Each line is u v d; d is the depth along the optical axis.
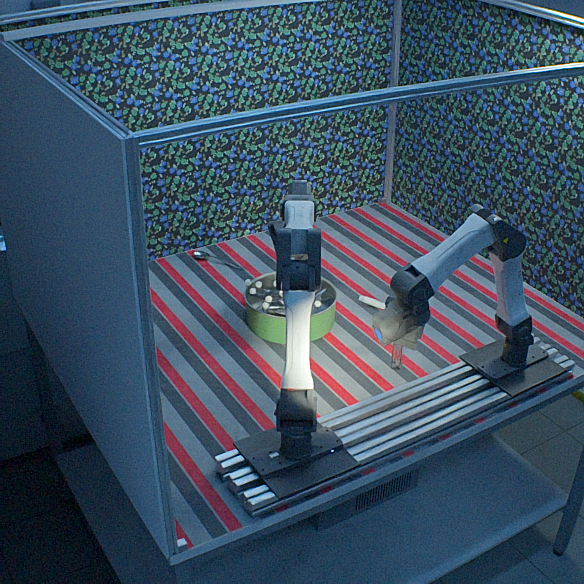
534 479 2.497
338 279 2.416
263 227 2.691
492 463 2.570
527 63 2.158
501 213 2.422
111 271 1.267
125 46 2.162
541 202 2.261
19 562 2.458
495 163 2.387
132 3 2.095
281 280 1.641
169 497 1.405
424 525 2.335
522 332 1.859
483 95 2.351
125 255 1.176
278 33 2.395
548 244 2.279
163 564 2.197
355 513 2.369
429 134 2.624
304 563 2.210
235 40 2.331
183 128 1.107
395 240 2.645
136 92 2.242
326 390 1.941
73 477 2.500
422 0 2.464
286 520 1.624
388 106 2.742
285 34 2.409
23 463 2.879
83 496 2.427
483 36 2.278
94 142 1.178
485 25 2.258
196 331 2.164
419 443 1.751
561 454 2.936
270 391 1.937
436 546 2.260
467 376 1.961
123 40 2.151
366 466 1.686
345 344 2.114
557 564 2.461
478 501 2.418
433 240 2.648
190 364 2.031
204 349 2.090
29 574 2.416
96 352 1.512
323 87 2.569
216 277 2.422
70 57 2.093
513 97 2.244
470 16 2.300
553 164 2.180
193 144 2.415
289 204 1.782
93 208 1.271
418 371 2.009
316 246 1.620
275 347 2.101
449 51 2.426
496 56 2.256
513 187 2.346
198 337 2.139
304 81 2.521
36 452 2.936
